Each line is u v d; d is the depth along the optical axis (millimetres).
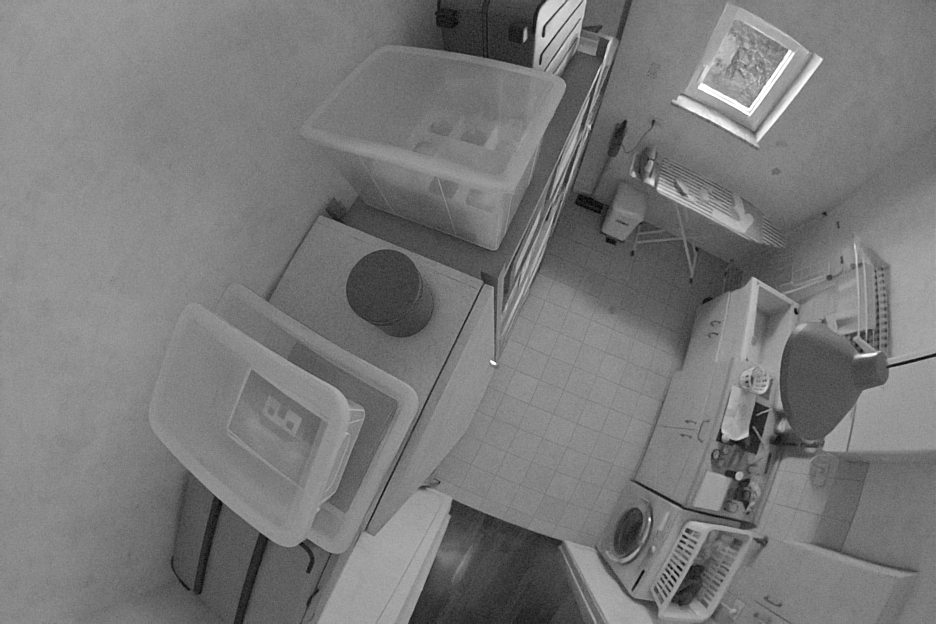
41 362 150
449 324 566
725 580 1036
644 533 1526
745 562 1124
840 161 1190
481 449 2320
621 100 1838
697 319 2408
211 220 399
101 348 252
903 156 780
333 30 429
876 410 661
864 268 927
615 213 2452
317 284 595
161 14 162
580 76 854
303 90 453
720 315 2058
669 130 1859
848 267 1275
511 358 2521
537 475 2248
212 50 260
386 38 559
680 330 2541
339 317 574
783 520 1062
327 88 501
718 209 1897
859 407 762
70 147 140
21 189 92
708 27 1092
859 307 873
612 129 2104
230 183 407
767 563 973
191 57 238
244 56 312
